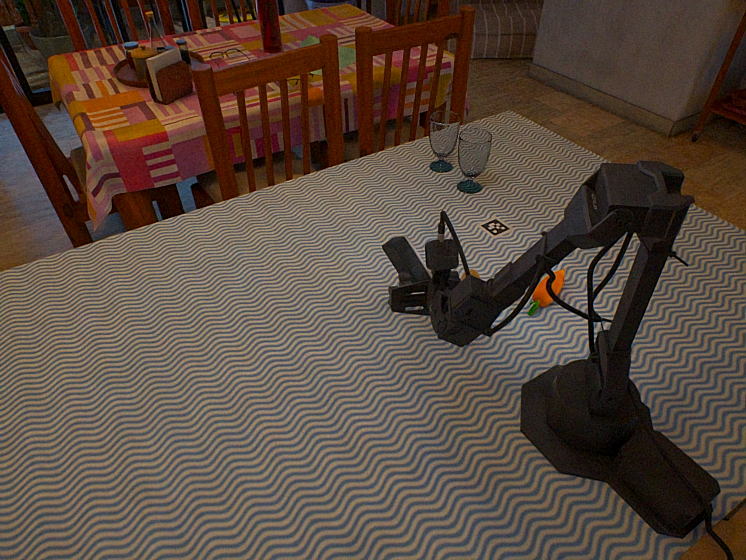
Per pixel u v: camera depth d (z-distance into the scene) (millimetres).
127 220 1916
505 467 797
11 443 840
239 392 906
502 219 1275
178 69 1917
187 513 752
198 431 851
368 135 1947
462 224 1262
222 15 5321
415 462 805
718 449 816
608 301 1060
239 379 927
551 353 962
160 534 731
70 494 776
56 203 1939
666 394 892
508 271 687
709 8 2850
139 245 1217
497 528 731
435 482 781
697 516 731
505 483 779
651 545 712
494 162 1479
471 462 804
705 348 966
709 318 1022
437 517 743
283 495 770
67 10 2386
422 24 1813
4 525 744
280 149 2030
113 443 837
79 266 1164
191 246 1212
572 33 3616
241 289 1101
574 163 1468
